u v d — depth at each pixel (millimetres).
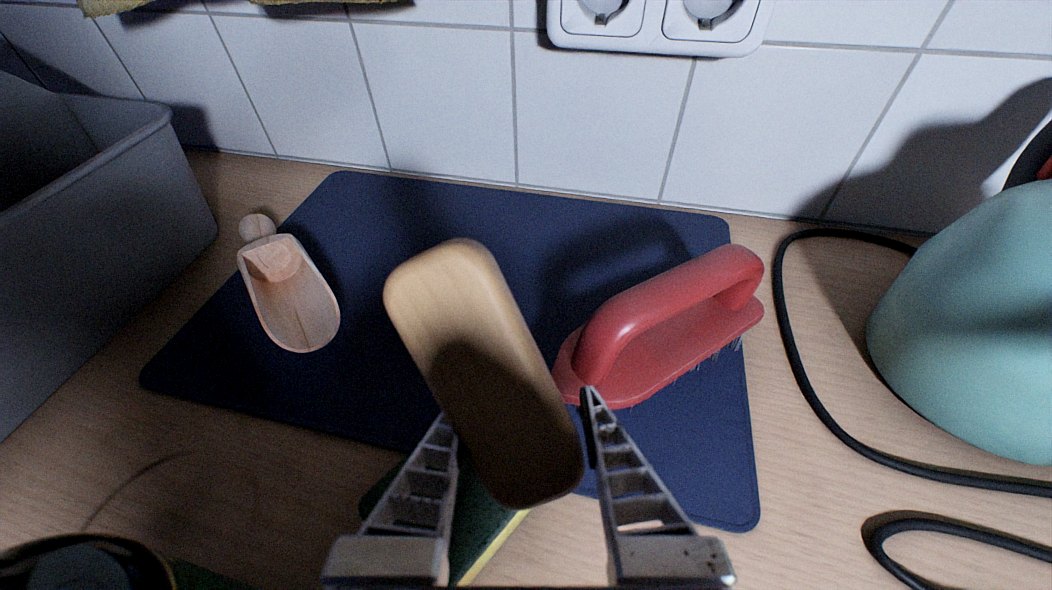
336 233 422
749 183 410
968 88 318
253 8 404
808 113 355
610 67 366
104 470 274
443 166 481
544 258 391
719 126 380
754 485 256
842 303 350
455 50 387
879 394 296
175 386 311
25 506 261
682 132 391
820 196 403
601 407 156
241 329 345
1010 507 247
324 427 287
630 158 421
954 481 252
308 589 229
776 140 377
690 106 374
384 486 230
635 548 110
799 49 326
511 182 475
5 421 286
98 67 497
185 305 367
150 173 345
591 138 416
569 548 239
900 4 294
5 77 340
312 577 233
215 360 325
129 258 343
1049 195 230
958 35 298
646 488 136
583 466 146
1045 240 215
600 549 238
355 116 462
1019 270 219
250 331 343
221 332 343
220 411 300
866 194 391
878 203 395
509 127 428
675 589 92
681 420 284
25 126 356
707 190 426
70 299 308
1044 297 211
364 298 364
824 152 374
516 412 140
